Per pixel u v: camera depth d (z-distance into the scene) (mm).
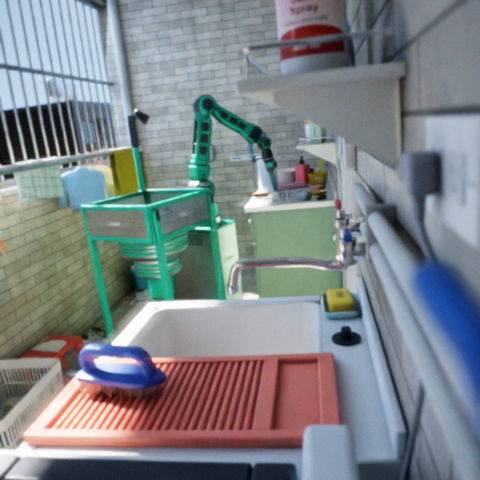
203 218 2253
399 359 595
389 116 483
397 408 586
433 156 301
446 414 238
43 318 2685
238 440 604
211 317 1136
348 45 546
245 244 4213
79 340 2520
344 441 465
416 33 380
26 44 2777
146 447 628
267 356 811
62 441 644
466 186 256
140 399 724
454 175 273
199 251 2482
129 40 3855
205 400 710
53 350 2374
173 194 2428
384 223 491
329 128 495
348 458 442
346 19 1012
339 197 2080
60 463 515
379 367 691
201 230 2432
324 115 492
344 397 697
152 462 504
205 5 3697
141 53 3872
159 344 1135
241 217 4148
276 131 3898
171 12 3748
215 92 3878
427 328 263
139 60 3890
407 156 309
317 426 494
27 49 2785
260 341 1131
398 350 600
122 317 3363
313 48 497
